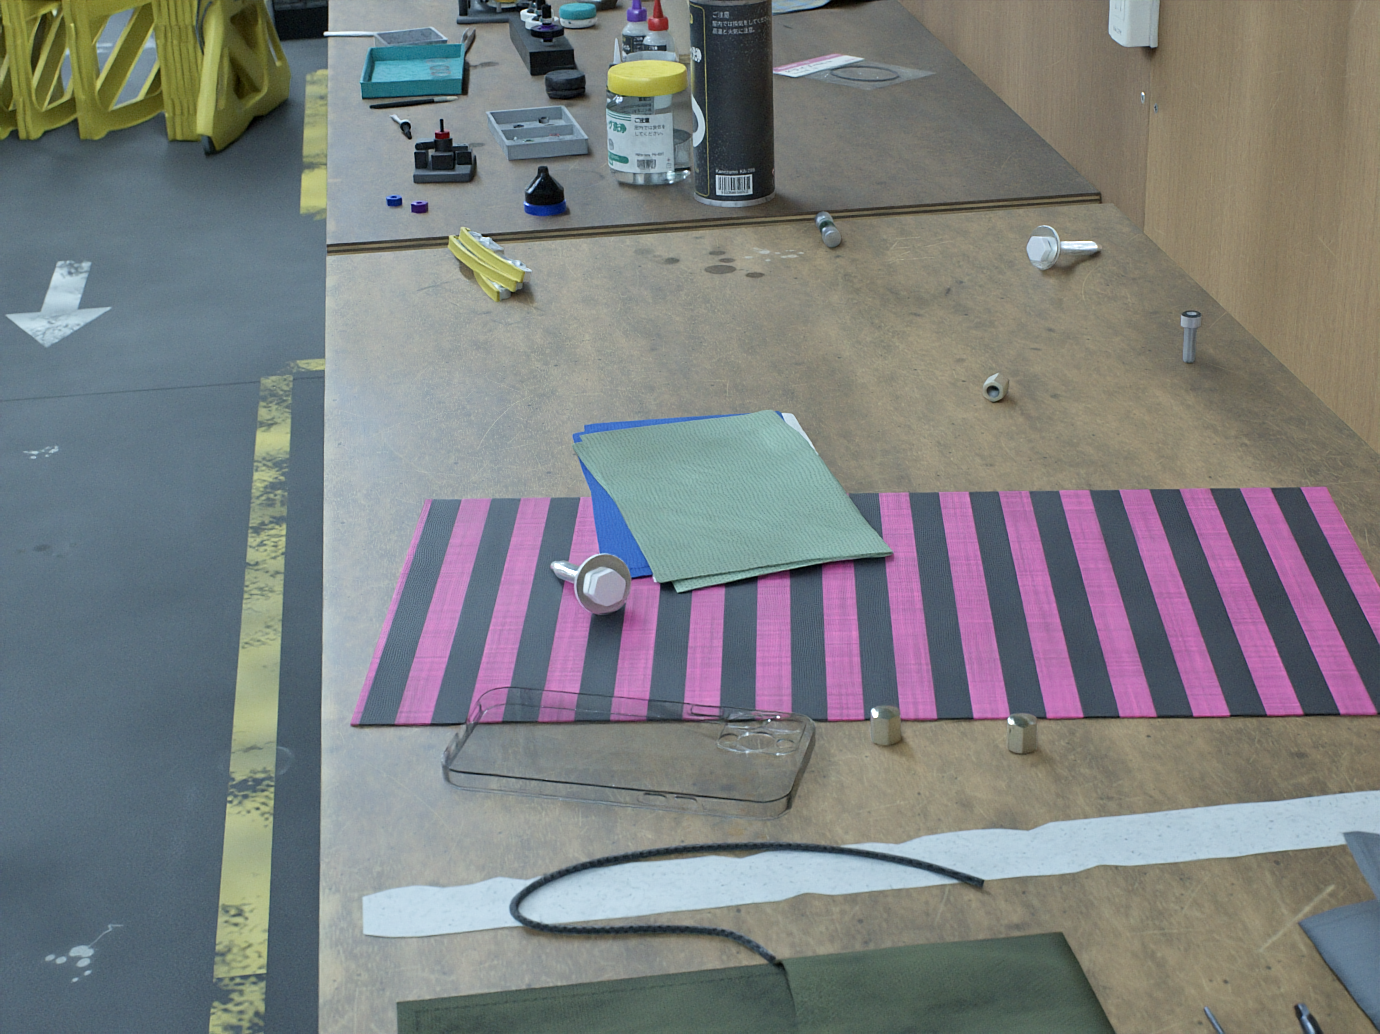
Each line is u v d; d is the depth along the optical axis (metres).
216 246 4.465
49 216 4.679
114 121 5.259
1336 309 1.475
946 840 1.044
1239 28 1.602
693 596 1.273
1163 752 1.110
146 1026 2.227
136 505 3.354
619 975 0.959
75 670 2.896
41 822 2.570
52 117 5.296
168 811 2.584
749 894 1.010
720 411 1.522
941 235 1.850
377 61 2.438
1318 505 1.358
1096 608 1.246
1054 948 0.958
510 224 1.909
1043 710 1.147
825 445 1.465
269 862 2.483
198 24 5.060
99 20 5.164
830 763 1.110
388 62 2.432
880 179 1.997
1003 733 1.131
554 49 2.366
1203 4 1.668
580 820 1.070
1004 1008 0.912
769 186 1.946
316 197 4.745
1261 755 1.105
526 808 1.080
